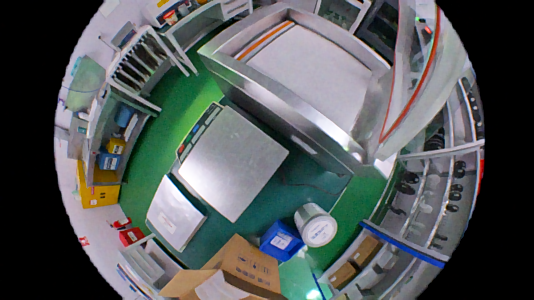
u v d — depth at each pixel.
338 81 0.284
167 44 1.070
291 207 0.416
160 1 0.357
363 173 0.220
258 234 0.396
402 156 1.031
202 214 0.403
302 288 0.898
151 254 0.753
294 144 0.415
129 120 1.049
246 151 0.337
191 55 1.401
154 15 0.434
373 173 0.187
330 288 0.798
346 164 0.253
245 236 0.394
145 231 0.968
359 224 1.046
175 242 0.343
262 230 0.400
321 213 0.313
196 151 0.334
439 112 0.624
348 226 1.067
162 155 1.167
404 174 0.955
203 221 0.381
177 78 1.333
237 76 0.235
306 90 0.277
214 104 0.421
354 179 1.158
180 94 1.291
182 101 1.275
